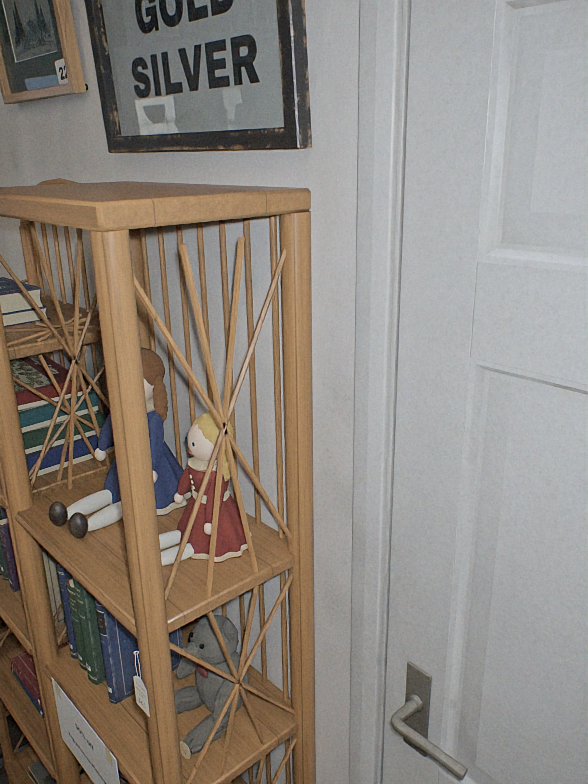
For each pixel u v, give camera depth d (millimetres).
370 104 767
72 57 1216
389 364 857
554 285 673
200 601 951
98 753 1158
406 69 740
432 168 745
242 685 1056
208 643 1107
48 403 1361
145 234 1201
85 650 1250
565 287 665
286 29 800
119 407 776
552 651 787
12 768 1891
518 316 711
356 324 867
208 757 1108
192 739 1101
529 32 640
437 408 822
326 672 1136
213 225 1068
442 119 721
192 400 1211
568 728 797
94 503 1180
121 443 792
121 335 747
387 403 874
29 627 1343
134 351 762
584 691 767
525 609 801
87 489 1276
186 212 763
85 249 1424
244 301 1056
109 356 757
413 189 770
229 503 1058
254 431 1086
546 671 800
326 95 830
